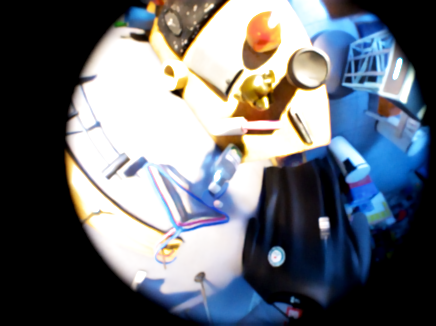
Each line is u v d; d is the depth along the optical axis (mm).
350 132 779
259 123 226
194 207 220
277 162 959
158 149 178
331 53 288
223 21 94
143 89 139
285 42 110
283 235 264
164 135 199
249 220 386
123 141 98
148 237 78
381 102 307
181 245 133
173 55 158
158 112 187
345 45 201
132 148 117
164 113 204
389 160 593
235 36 120
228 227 293
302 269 119
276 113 227
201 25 96
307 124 217
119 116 88
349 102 596
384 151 601
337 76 370
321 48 297
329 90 460
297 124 216
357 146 828
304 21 287
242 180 474
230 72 164
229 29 109
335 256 100
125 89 92
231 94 224
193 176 254
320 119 195
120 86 77
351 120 693
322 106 173
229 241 265
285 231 274
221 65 155
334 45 241
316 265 109
